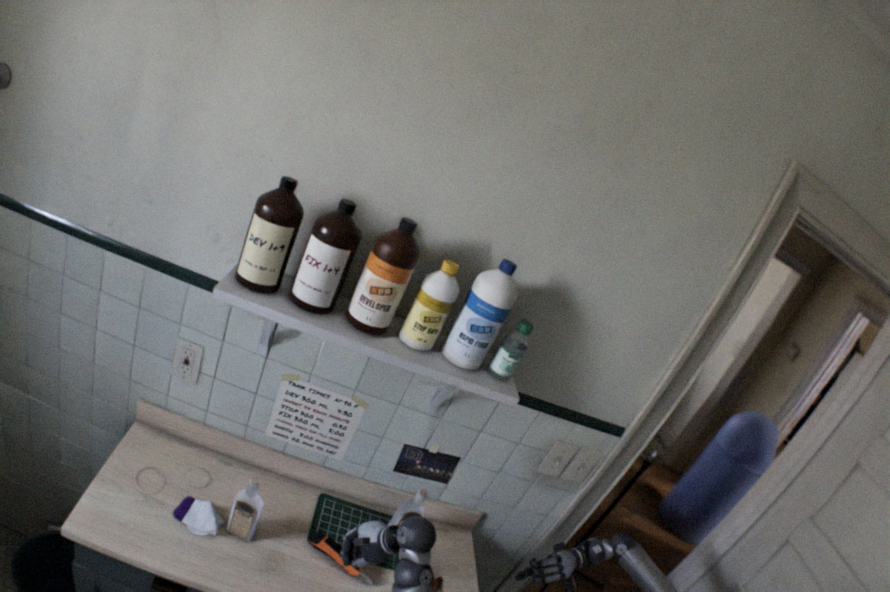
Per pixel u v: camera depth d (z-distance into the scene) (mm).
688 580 1691
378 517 1239
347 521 1183
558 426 1211
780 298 3475
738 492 2943
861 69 849
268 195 836
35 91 816
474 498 1307
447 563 1192
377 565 1100
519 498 1315
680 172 956
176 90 848
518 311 1078
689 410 4320
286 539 1057
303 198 956
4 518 1356
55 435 1188
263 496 1138
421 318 934
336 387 1136
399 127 906
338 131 904
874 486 1130
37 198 914
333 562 1057
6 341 1055
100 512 877
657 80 876
